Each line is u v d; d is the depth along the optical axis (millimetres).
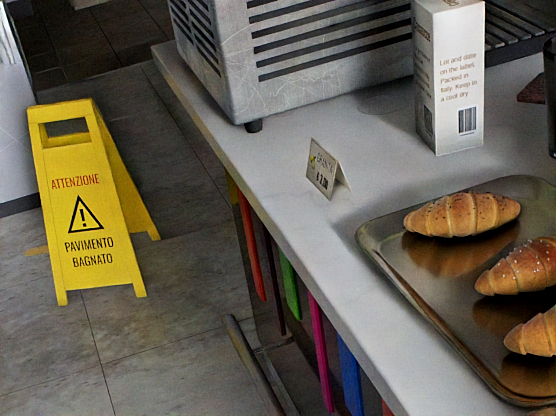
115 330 2691
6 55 3006
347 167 1267
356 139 1331
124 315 2745
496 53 1426
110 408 2407
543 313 929
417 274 1025
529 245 944
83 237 2738
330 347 1567
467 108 1205
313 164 1238
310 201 1211
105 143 2704
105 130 2661
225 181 3317
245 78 1328
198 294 2760
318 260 1094
